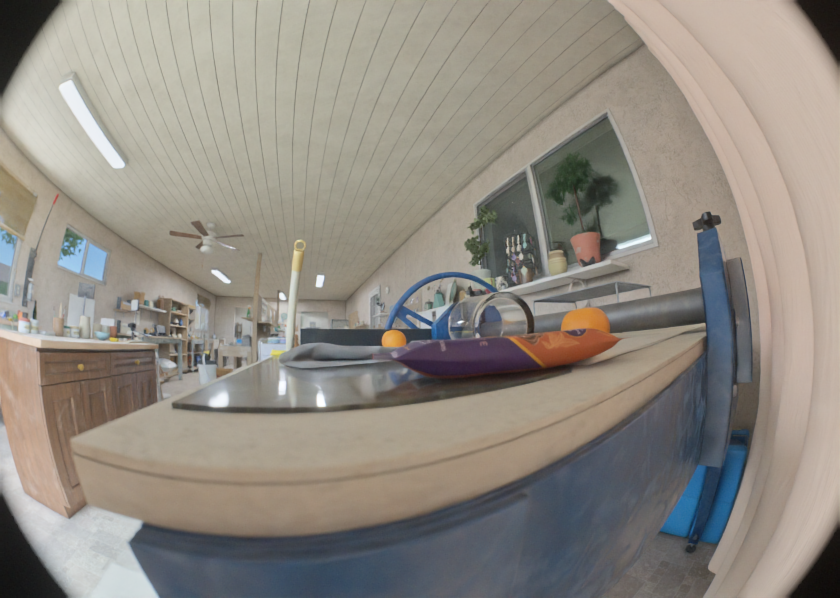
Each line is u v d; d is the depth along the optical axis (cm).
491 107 160.9
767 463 14.6
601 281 134.6
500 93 147.1
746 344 21.1
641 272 111.8
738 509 25.4
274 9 71.3
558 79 128.2
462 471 6.3
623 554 9.0
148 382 123.2
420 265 369.7
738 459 39.4
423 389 13.3
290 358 27.5
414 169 238.5
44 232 84.2
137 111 91.1
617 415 10.0
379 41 106.1
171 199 213.4
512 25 94.2
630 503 9.3
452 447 6.3
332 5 78.4
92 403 59.6
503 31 99.0
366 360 32.3
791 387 9.2
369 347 33.5
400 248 450.1
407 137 193.4
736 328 22.5
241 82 111.8
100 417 63.3
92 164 105.4
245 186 228.9
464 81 138.4
